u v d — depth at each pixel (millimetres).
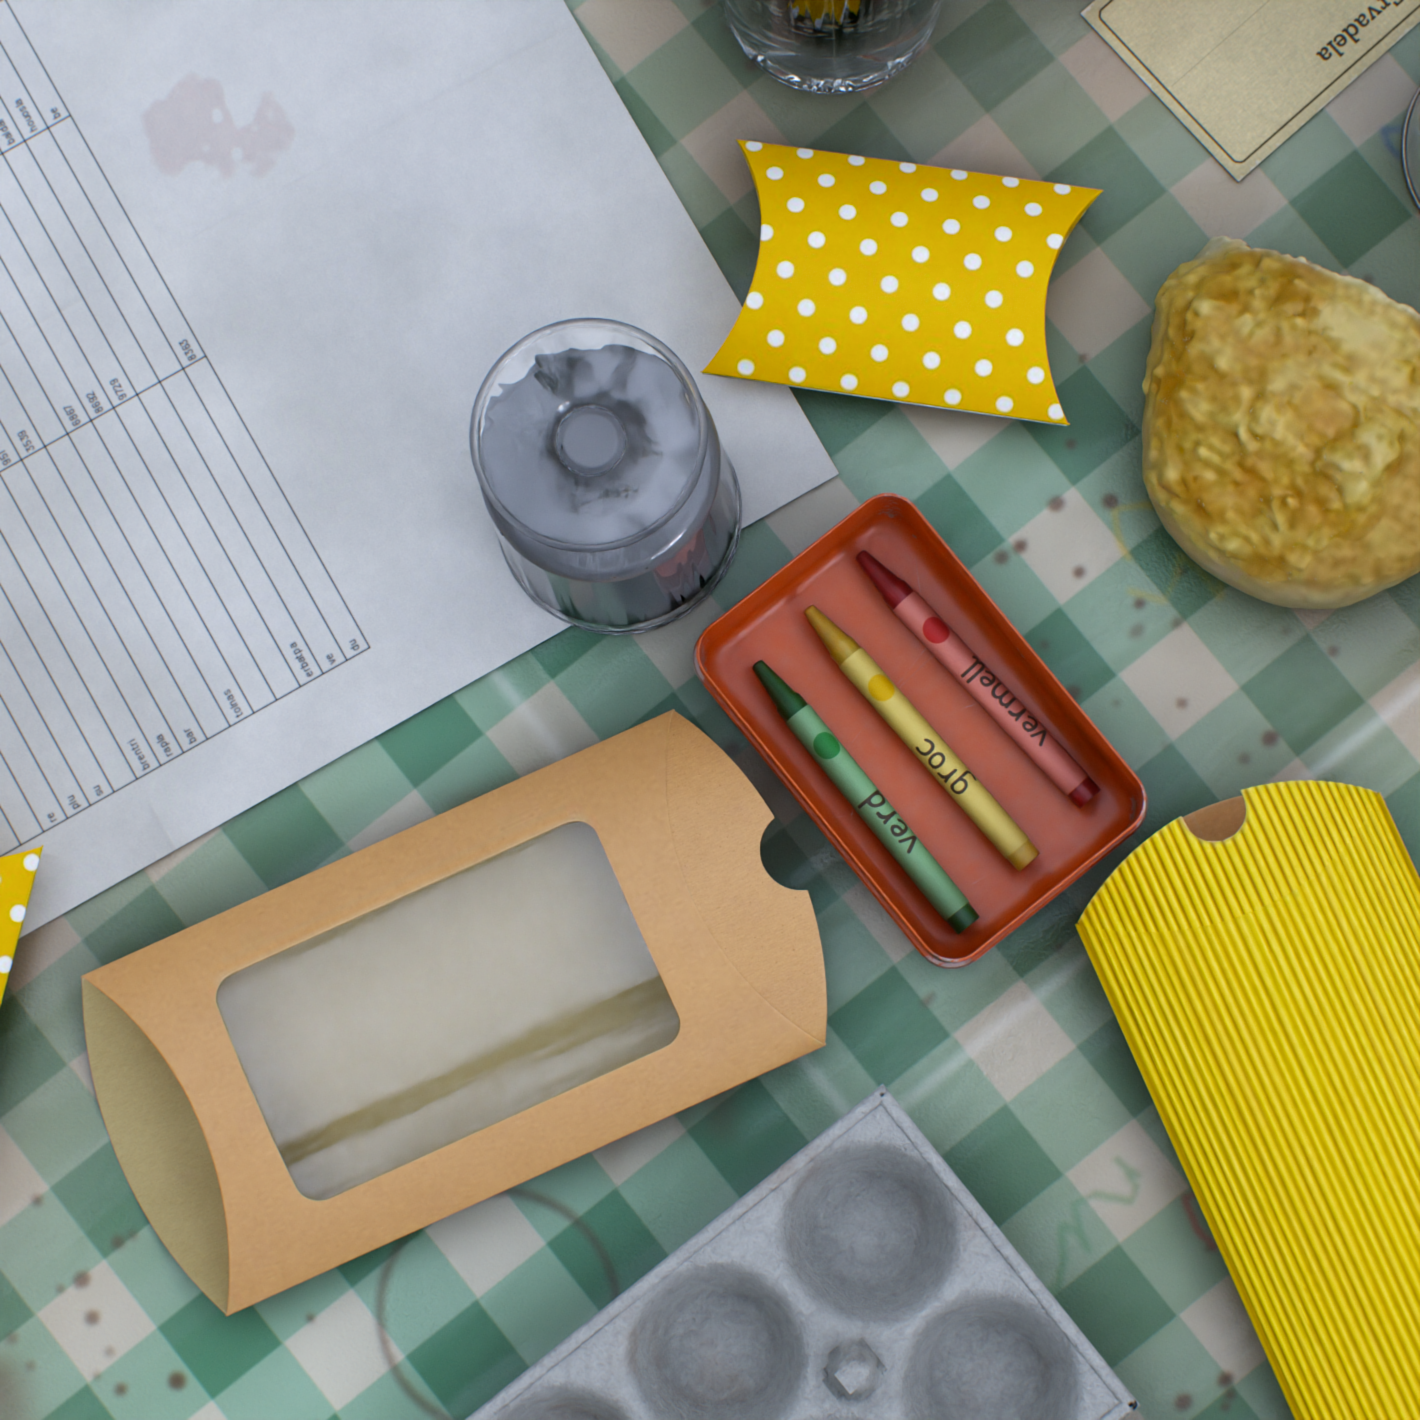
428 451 968
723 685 958
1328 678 955
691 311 970
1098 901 928
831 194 953
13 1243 951
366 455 969
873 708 957
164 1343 947
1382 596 957
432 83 979
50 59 984
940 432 966
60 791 962
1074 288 969
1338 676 955
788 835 955
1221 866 918
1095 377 966
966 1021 948
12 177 981
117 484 970
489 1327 944
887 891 951
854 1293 928
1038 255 946
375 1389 944
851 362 951
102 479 971
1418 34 973
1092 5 976
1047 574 960
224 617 966
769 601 958
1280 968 914
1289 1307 913
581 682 962
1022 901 949
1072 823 952
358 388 971
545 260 973
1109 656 957
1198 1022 918
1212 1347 937
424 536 966
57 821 961
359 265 975
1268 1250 915
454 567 965
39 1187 952
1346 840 923
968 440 965
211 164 979
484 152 977
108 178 980
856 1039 949
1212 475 922
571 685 962
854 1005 950
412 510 967
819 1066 949
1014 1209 943
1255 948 915
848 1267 939
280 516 968
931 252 947
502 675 963
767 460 965
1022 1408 933
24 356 975
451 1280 946
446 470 968
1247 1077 914
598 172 975
